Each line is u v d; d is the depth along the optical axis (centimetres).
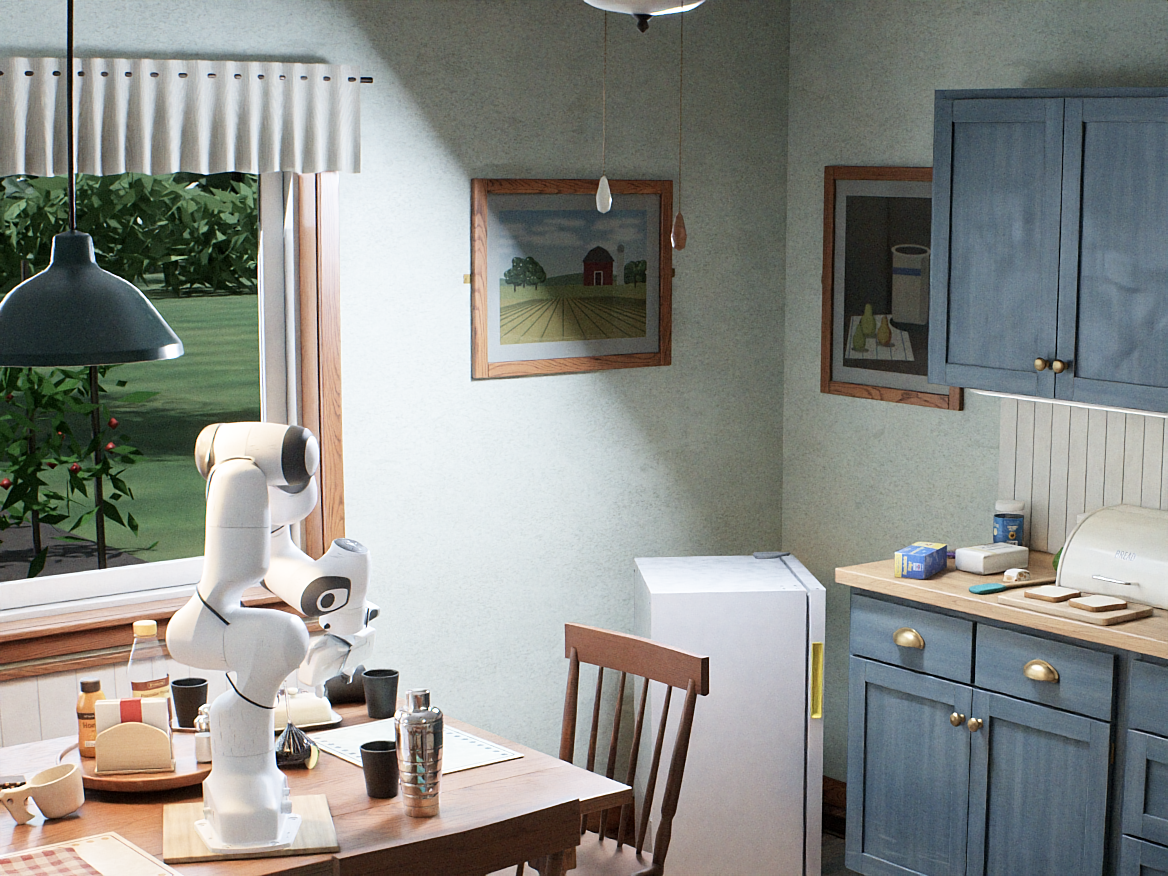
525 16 511.8
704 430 579.6
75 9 424.4
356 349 493.2
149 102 435.2
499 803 355.5
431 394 511.4
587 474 551.9
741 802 511.5
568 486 547.9
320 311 482.8
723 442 585.6
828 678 601.2
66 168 422.8
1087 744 452.9
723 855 513.4
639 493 566.2
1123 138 455.8
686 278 565.5
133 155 435.0
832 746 603.8
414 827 340.5
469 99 504.2
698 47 554.4
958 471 551.1
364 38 479.2
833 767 604.7
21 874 305.3
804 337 589.6
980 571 496.5
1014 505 524.2
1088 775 452.8
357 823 341.4
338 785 362.5
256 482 323.5
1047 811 464.5
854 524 584.2
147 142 435.4
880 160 557.4
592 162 535.4
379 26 481.6
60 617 452.6
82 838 325.3
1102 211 463.2
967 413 545.8
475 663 535.0
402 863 289.8
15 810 330.5
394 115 489.3
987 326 494.3
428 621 522.0
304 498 346.7
